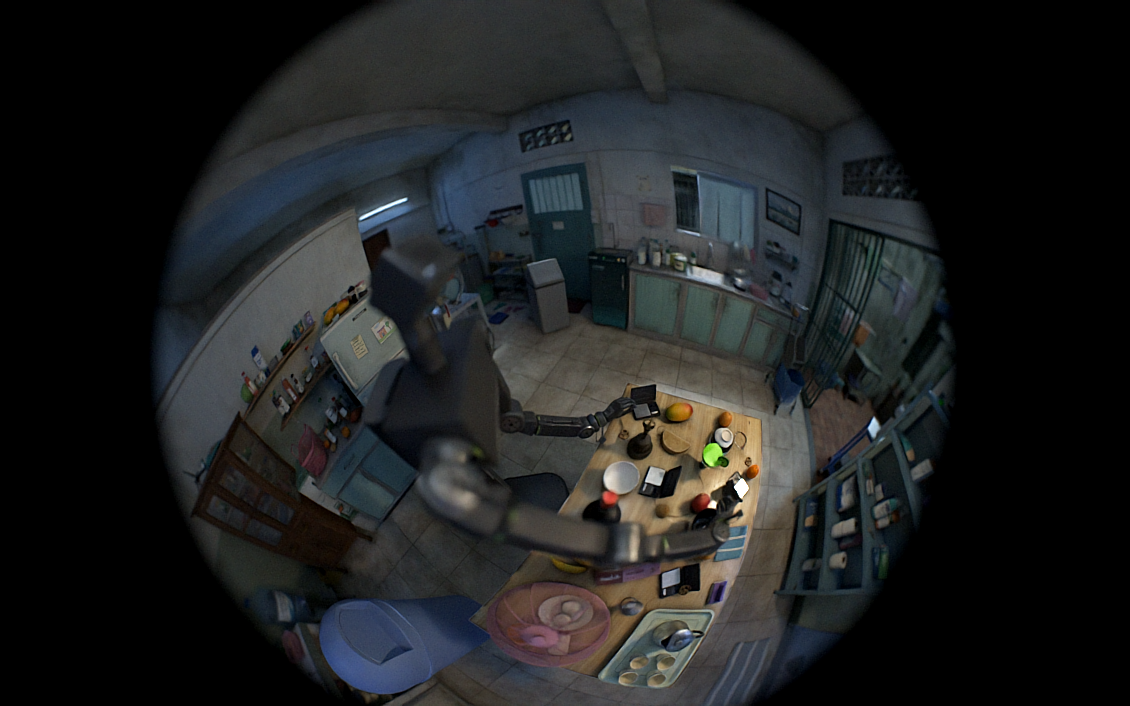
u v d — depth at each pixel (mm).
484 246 3475
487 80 524
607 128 1325
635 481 642
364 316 784
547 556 500
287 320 537
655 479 648
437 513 213
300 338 601
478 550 999
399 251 202
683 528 476
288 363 589
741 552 274
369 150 837
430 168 2593
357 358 791
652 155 1381
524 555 981
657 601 268
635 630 179
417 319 254
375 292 210
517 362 2438
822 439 707
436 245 270
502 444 1697
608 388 1997
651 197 1790
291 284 500
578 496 671
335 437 808
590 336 2615
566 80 678
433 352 336
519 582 415
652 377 2007
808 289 1036
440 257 259
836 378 849
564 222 2574
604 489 676
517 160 2102
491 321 3145
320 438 776
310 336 767
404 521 1100
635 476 656
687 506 538
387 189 2197
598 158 1712
